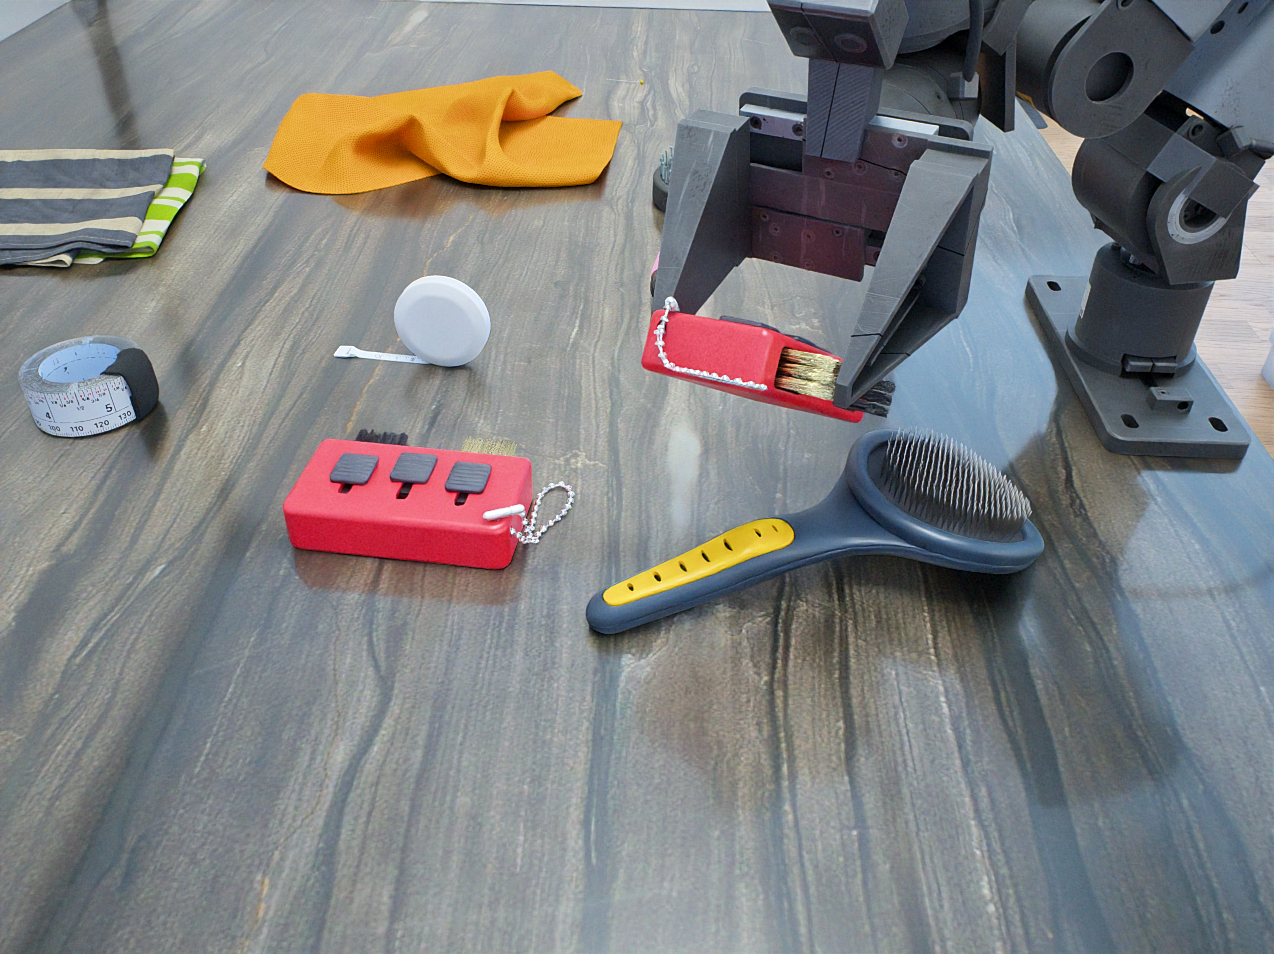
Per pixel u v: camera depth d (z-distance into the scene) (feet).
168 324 2.223
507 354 2.158
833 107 1.471
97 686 1.462
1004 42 1.634
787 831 1.306
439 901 1.224
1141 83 1.721
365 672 1.491
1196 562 1.706
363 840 1.284
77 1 4.109
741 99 1.591
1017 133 3.197
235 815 1.308
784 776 1.369
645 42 3.840
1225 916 1.229
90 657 1.503
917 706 1.464
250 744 1.391
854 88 1.445
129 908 1.210
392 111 3.146
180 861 1.258
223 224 2.601
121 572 1.639
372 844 1.280
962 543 1.539
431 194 2.764
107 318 2.238
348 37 3.816
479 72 3.541
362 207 2.693
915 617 1.597
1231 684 1.506
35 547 1.679
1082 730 1.437
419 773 1.361
